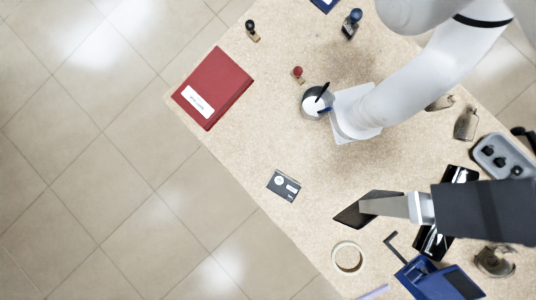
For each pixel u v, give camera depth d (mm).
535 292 558
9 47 1569
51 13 1542
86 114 1515
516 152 551
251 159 623
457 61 305
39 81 1547
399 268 586
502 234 172
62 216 1526
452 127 577
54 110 1536
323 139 606
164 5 1470
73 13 1528
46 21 1545
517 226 166
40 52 1548
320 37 608
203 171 1440
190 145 1449
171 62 1464
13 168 1561
